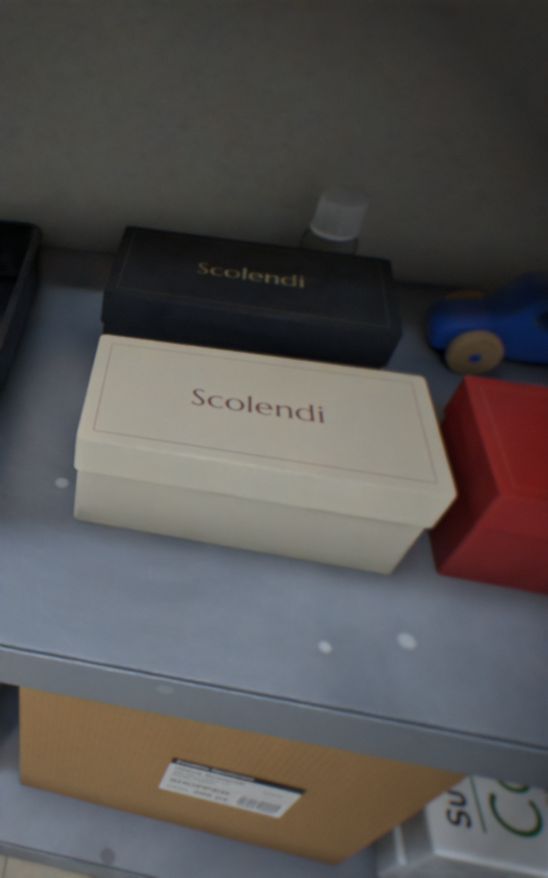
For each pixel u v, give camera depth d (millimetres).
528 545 336
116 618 352
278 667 333
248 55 474
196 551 380
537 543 334
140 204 569
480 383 369
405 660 334
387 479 323
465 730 311
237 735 473
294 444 339
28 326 525
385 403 359
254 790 536
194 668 333
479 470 338
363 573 369
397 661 334
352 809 517
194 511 367
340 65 467
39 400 467
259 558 376
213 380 373
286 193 538
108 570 372
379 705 319
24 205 591
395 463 330
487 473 330
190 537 384
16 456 431
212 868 621
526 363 489
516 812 556
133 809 642
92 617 352
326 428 347
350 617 351
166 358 387
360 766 462
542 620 349
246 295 429
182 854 629
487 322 463
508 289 466
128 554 379
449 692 323
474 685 325
